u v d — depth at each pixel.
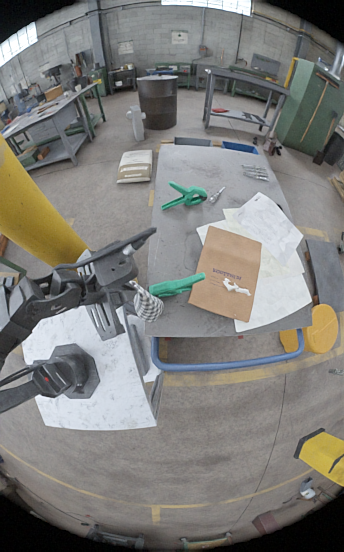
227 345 1.212
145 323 0.510
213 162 0.747
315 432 0.180
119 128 2.222
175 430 0.977
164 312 0.521
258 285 0.546
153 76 1.486
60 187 1.769
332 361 1.085
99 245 1.486
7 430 0.739
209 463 0.828
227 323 0.509
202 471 0.790
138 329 1.116
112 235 1.518
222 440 0.924
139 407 0.447
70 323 0.536
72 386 0.394
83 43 1.292
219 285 0.541
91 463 0.783
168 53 2.197
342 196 1.771
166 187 0.684
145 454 0.878
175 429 0.981
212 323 0.509
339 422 0.768
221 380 1.120
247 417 0.992
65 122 1.386
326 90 0.787
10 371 1.052
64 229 0.646
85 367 0.480
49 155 1.771
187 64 2.291
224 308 0.514
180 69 2.432
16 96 1.007
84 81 1.318
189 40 1.691
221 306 0.515
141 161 1.712
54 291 0.201
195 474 0.777
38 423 0.889
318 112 1.260
